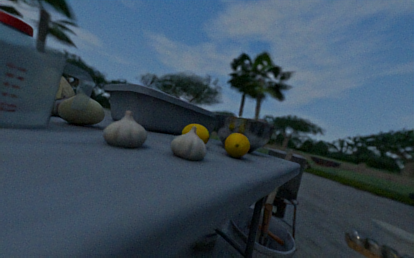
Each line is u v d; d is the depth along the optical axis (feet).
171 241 0.299
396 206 11.804
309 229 5.005
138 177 0.384
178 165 0.565
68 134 0.681
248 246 1.663
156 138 1.142
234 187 0.500
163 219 0.280
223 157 0.968
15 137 0.517
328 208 7.414
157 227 0.268
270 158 1.562
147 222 0.256
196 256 2.947
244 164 0.891
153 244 0.265
